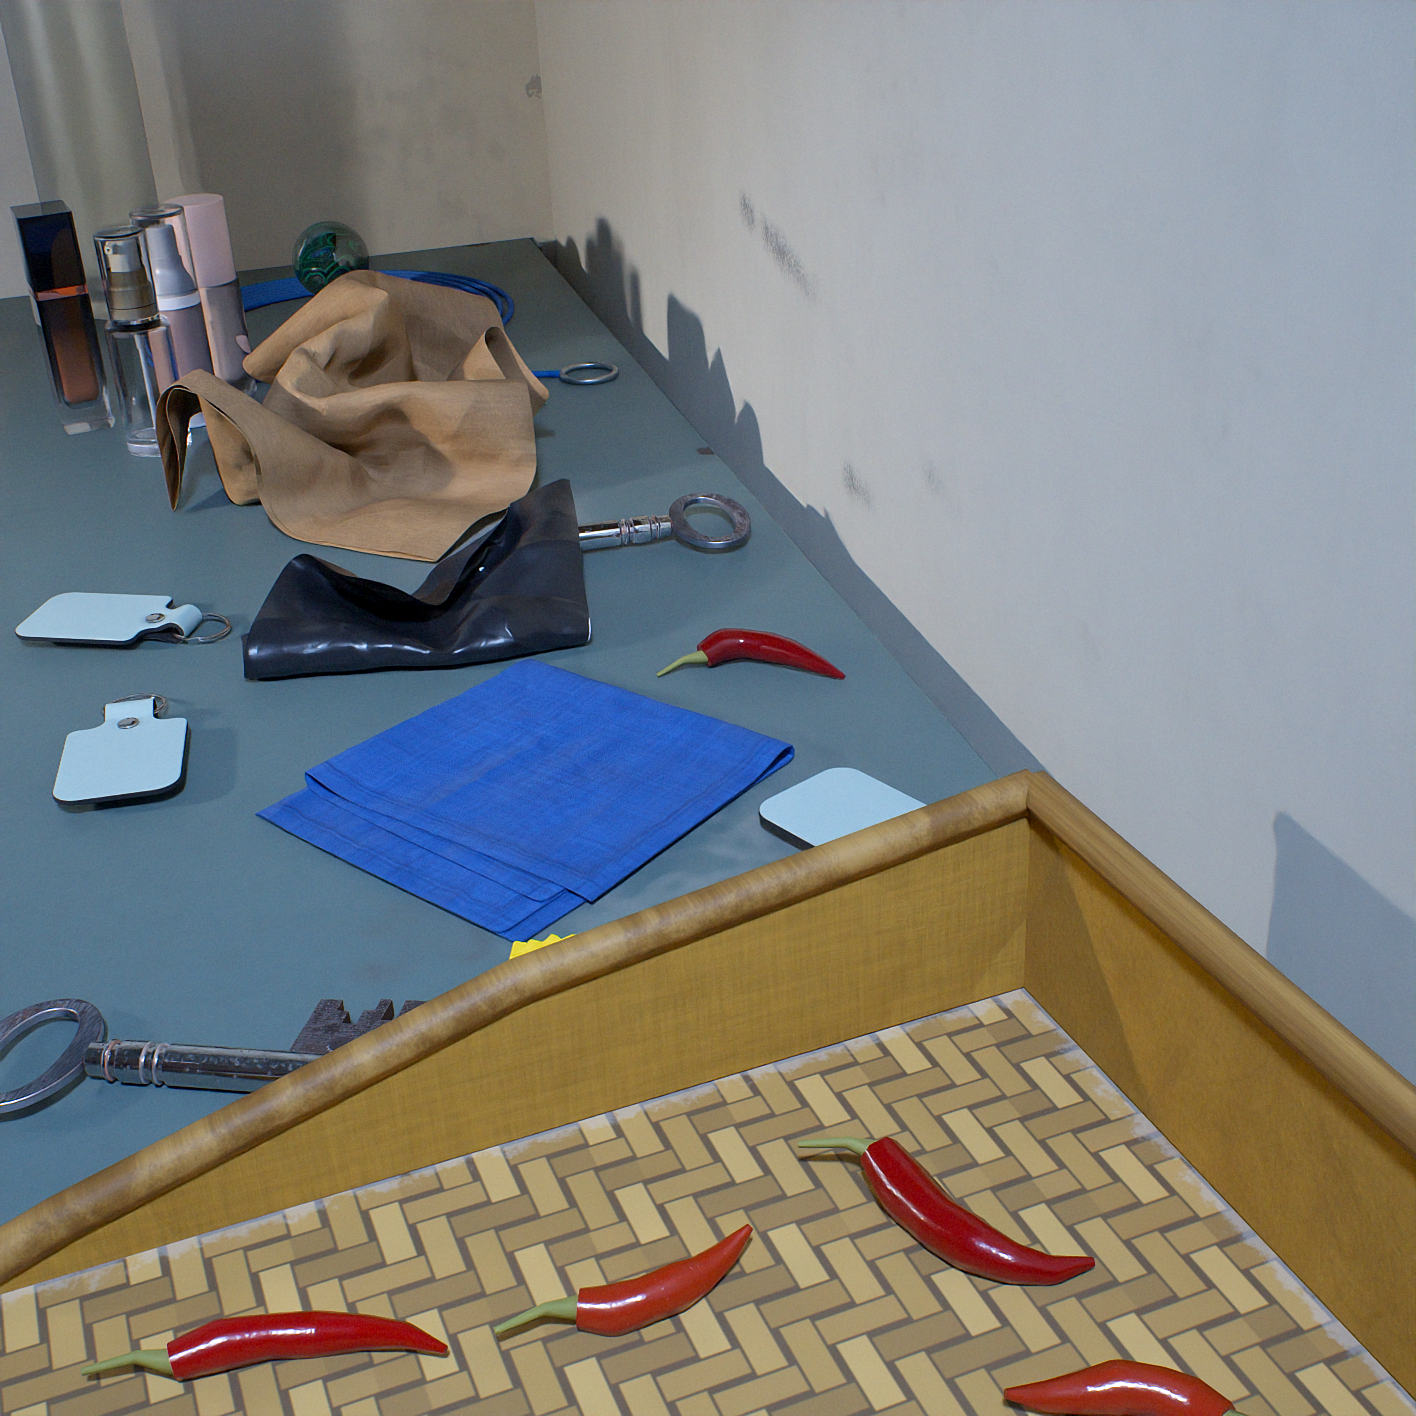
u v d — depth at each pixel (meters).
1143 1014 0.474
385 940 0.581
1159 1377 0.395
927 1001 0.524
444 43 1.341
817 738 0.683
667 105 1.030
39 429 1.047
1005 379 0.648
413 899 0.601
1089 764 0.635
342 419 0.888
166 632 0.785
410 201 1.384
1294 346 0.470
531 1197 0.469
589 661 0.749
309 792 0.659
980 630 0.711
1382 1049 0.486
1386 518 0.444
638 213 1.142
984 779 0.651
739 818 0.636
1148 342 0.543
